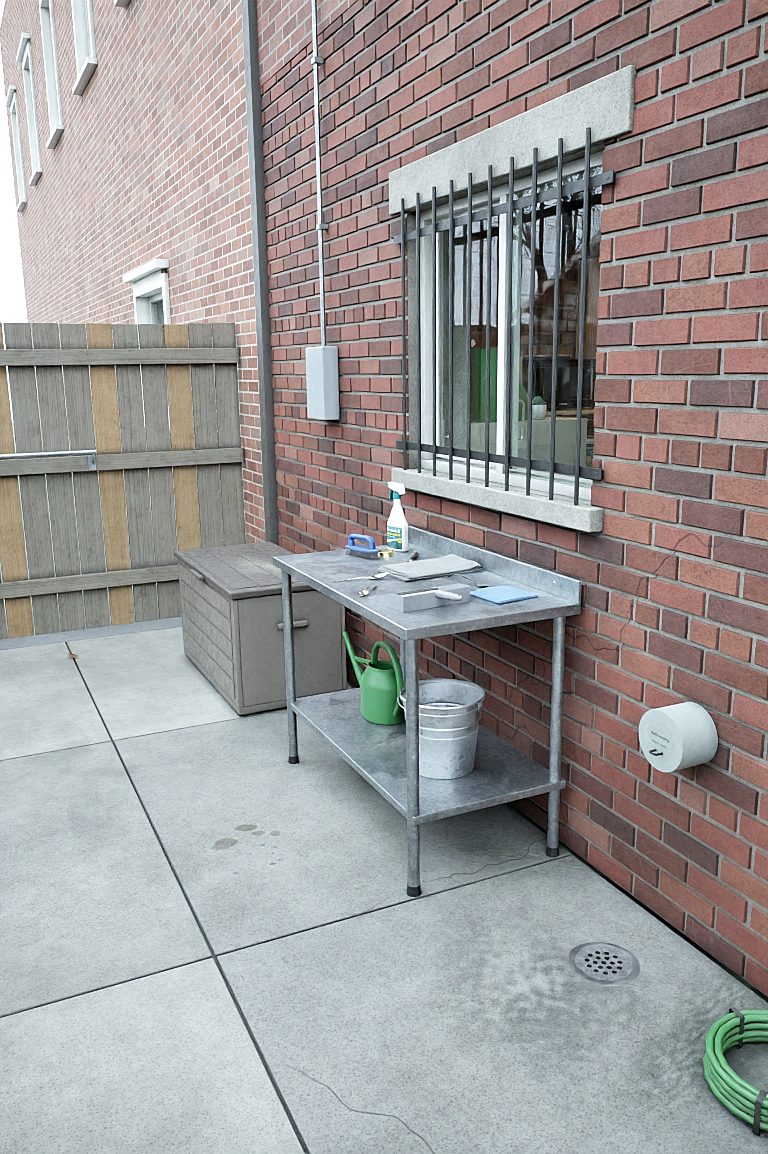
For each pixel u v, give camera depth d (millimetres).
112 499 5440
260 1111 1975
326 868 2931
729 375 2198
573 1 2545
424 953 2498
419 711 2898
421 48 3315
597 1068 2081
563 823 3046
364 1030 2212
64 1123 1951
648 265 2395
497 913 2676
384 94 3608
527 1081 2046
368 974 2415
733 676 2280
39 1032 2222
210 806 3360
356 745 3230
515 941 2544
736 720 2298
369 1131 1919
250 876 2891
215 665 4491
